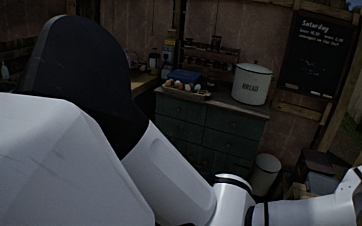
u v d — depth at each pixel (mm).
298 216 195
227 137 1337
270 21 1344
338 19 1112
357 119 2985
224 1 1421
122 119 157
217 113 1296
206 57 1682
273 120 1651
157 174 196
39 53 116
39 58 114
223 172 1472
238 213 240
